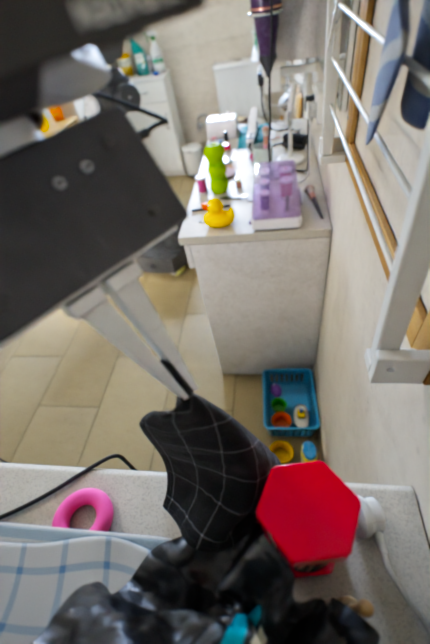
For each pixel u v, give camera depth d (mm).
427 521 384
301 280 1132
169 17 110
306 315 1260
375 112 283
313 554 257
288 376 1498
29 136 179
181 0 109
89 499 441
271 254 1062
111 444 1461
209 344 1765
